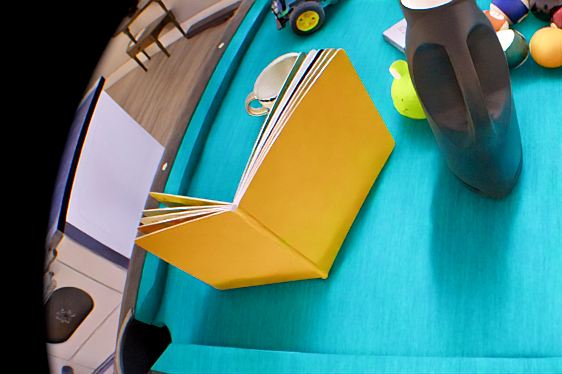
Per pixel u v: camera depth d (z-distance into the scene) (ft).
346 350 1.497
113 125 2.460
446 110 1.228
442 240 1.585
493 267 1.539
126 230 2.576
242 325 1.562
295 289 1.584
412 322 1.507
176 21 6.051
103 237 2.219
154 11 5.519
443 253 1.570
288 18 1.941
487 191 1.543
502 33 1.639
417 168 1.685
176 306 1.627
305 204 1.328
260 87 1.721
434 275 1.549
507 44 1.634
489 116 1.146
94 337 2.744
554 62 1.685
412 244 1.591
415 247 1.586
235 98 1.990
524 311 1.487
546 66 1.723
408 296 1.535
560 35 1.624
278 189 1.174
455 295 1.522
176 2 5.628
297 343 1.519
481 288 1.521
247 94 1.981
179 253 1.222
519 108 1.731
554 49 1.633
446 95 1.184
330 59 1.154
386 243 1.602
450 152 1.399
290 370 1.353
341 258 1.602
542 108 1.722
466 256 1.559
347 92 1.306
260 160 1.066
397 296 1.538
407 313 1.517
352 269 1.584
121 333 1.464
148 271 1.554
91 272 2.187
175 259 1.263
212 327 1.574
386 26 1.993
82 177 1.967
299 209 1.306
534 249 1.546
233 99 1.991
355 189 1.580
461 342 1.473
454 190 1.640
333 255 1.586
